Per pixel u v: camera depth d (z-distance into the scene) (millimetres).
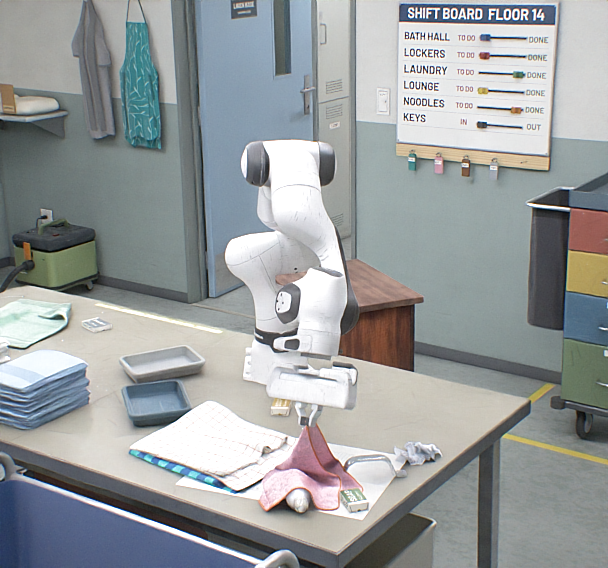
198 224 6190
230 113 6221
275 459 2488
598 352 4355
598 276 4275
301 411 2318
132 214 6357
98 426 2701
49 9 6307
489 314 5204
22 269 6236
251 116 6390
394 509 2299
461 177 5104
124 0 5980
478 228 5121
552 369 5094
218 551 2213
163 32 5884
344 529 2219
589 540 3825
